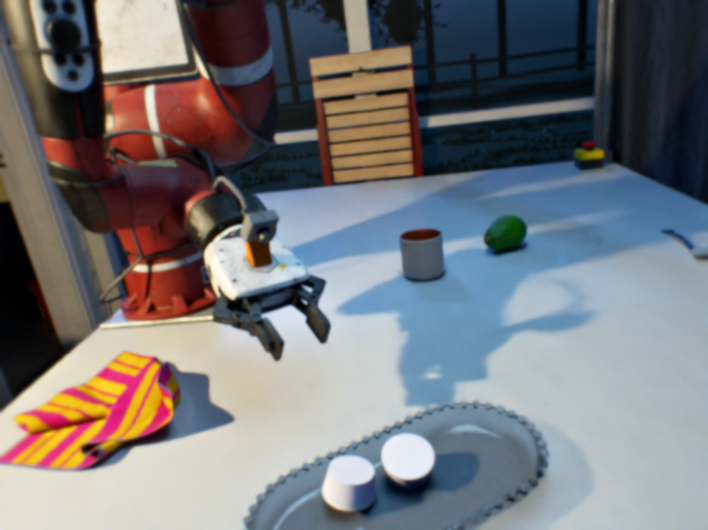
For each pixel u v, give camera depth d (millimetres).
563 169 1707
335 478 474
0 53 2146
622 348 688
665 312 762
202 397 698
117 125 783
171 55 866
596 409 581
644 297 813
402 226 1325
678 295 806
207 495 529
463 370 683
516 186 1571
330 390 677
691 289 820
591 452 521
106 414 673
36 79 580
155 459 591
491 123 10223
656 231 1075
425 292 929
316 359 755
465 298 886
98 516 521
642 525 438
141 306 950
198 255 972
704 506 448
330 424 611
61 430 664
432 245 950
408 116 2197
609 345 698
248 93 763
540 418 577
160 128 787
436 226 1290
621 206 1261
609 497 468
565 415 577
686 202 1230
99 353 858
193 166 715
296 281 616
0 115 2227
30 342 2764
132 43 851
